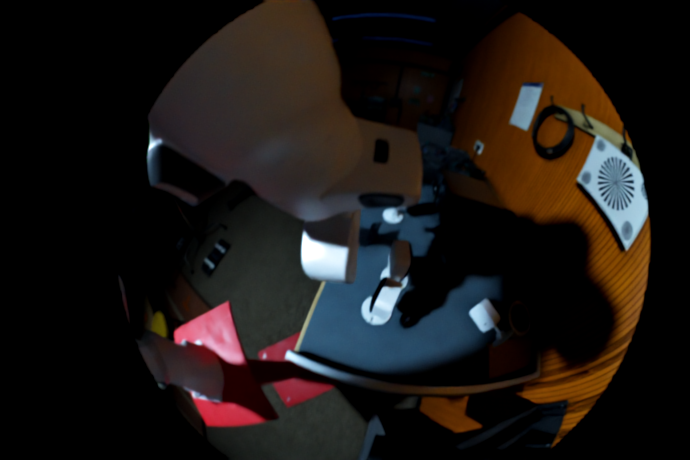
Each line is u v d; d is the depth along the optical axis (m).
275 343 0.859
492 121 0.769
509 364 0.237
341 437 0.497
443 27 0.791
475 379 0.224
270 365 0.473
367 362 0.242
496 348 0.267
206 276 0.973
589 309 0.131
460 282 0.376
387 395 0.769
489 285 0.380
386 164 0.103
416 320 0.306
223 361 0.198
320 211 0.114
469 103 1.234
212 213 1.467
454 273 0.391
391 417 0.655
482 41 0.580
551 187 0.336
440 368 0.244
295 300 1.103
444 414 0.449
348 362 0.237
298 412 0.567
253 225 1.472
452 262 0.338
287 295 1.112
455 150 0.552
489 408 0.269
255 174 0.060
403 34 1.371
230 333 0.256
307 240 0.158
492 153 0.786
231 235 1.333
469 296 0.354
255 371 0.340
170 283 0.642
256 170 0.057
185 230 1.179
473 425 0.263
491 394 0.309
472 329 0.300
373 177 0.100
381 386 0.197
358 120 0.106
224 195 1.721
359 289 0.334
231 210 1.556
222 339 0.235
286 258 1.312
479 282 0.382
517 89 0.416
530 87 0.306
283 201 0.087
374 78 3.048
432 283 0.366
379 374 0.230
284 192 0.079
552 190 0.332
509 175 0.607
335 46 2.126
